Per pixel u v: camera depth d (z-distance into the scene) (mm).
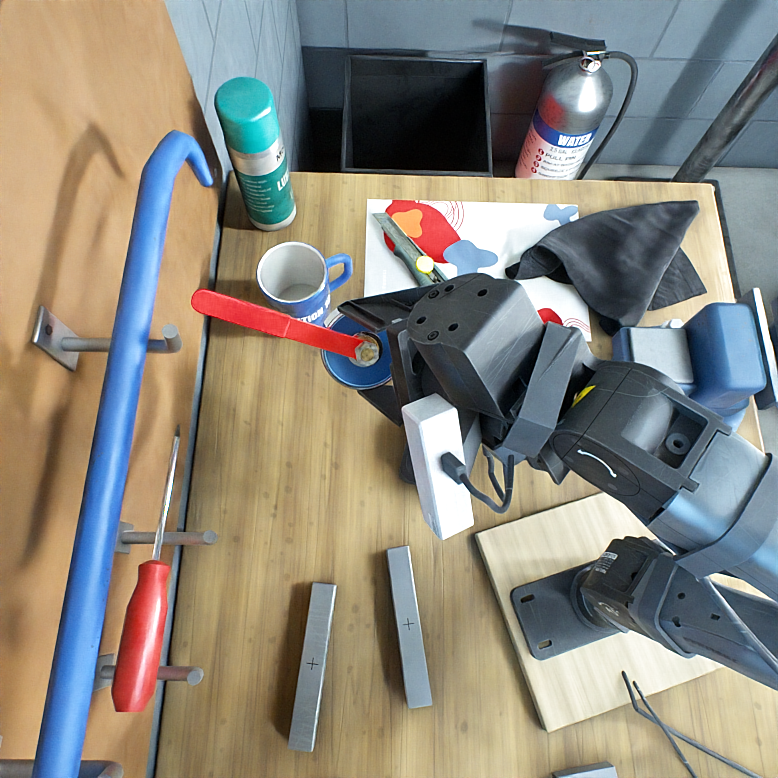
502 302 328
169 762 601
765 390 602
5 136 322
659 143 1877
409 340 451
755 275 1844
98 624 311
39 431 361
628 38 1527
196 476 697
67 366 387
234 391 732
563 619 629
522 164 1735
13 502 336
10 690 337
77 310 403
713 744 619
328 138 1877
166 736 609
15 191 332
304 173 841
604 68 1615
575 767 608
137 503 513
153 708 561
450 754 610
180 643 638
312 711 597
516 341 339
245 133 637
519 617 629
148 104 518
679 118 1779
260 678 629
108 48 440
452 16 1476
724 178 1961
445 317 344
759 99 1443
